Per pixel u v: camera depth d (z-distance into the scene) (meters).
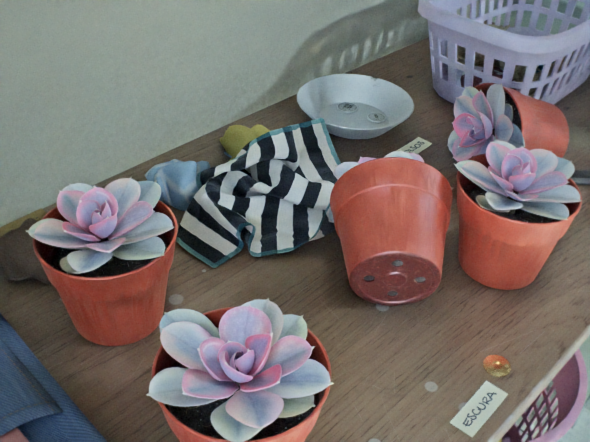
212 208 0.628
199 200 0.641
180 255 0.620
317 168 0.735
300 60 0.870
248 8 0.764
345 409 0.495
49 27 0.598
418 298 0.569
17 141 0.628
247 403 0.389
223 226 0.626
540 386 0.519
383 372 0.523
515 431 1.346
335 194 0.592
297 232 0.649
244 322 0.425
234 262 0.615
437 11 0.780
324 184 0.676
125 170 0.723
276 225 0.656
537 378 0.522
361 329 0.557
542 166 0.589
